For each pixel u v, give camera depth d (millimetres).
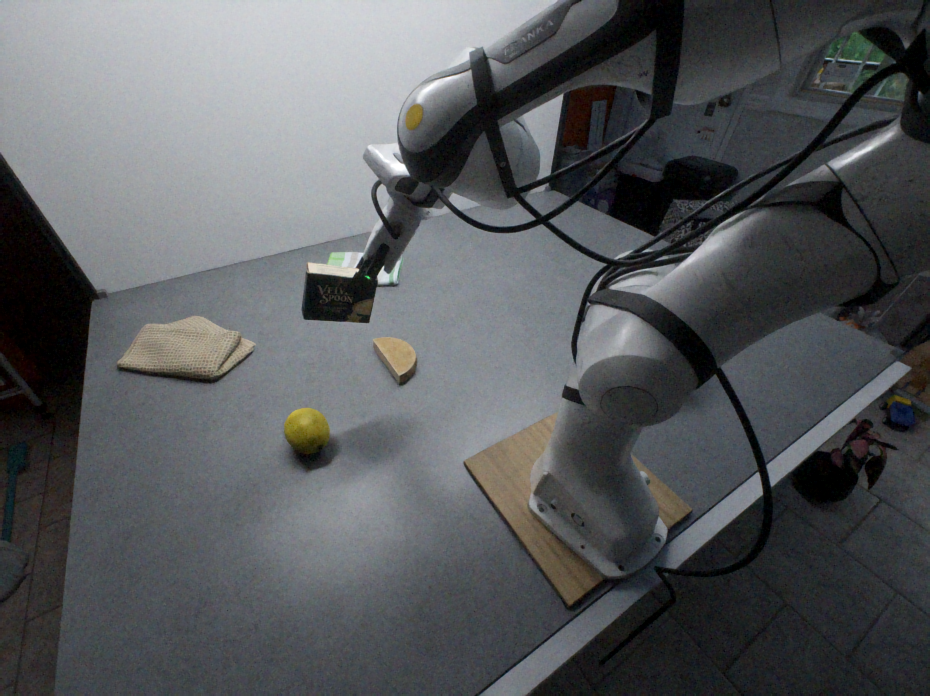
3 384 1619
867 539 1424
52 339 2034
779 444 755
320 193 1256
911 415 1759
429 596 561
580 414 512
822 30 282
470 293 1130
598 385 373
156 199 1052
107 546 610
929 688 1118
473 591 566
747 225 338
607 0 296
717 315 345
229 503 662
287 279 1180
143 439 756
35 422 1789
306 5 982
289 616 542
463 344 966
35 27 793
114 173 979
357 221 1373
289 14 975
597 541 580
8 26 776
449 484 690
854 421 1434
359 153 1247
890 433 1770
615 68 315
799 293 321
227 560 596
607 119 3387
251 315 1048
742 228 341
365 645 519
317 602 555
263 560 596
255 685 488
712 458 731
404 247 572
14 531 1428
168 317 1039
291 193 1213
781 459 734
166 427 777
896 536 1432
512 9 1233
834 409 822
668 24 287
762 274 326
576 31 307
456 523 639
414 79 1205
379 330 1004
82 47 839
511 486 677
